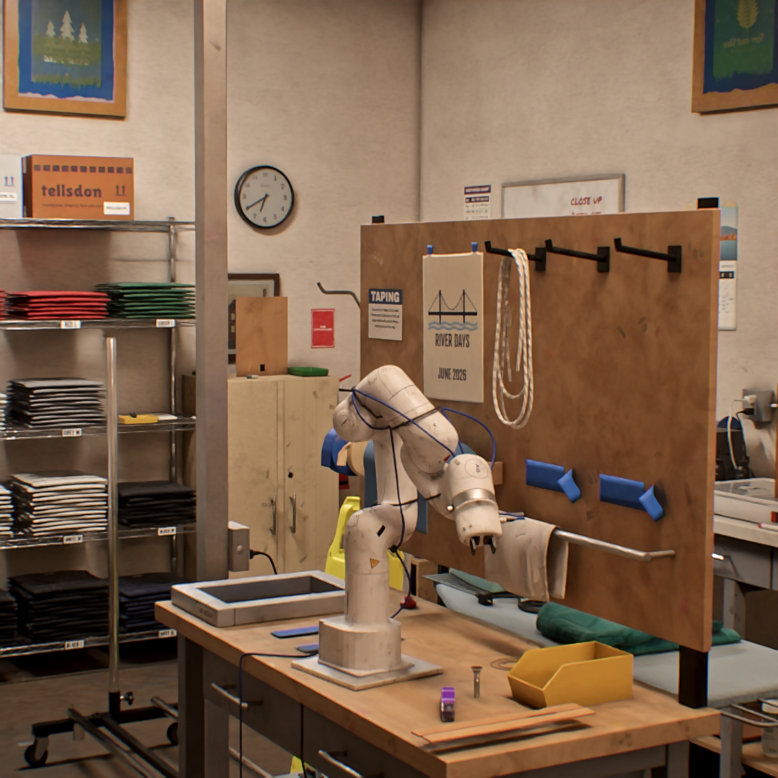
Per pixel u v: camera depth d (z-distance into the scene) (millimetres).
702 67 5304
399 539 2735
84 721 4836
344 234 6913
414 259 3225
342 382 6965
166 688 5812
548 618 3039
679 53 5461
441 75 6885
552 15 6127
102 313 5935
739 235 5224
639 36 5654
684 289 2472
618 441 2637
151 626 6123
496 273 2953
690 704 2496
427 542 3221
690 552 2482
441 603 6462
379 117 6957
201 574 3606
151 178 6441
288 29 6702
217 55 3499
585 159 5970
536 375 2847
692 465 2470
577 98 6001
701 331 2439
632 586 2618
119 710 5017
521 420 2896
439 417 2604
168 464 6575
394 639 2683
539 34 6210
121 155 6369
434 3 6916
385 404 2606
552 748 2316
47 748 5086
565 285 2757
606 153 5852
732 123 5234
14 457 6240
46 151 6211
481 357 3009
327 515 6509
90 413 5962
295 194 6778
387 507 2735
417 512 2964
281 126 6719
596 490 2698
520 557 2764
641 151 5667
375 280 3378
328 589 3300
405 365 3275
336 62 6829
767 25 5020
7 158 5776
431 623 3078
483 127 6598
